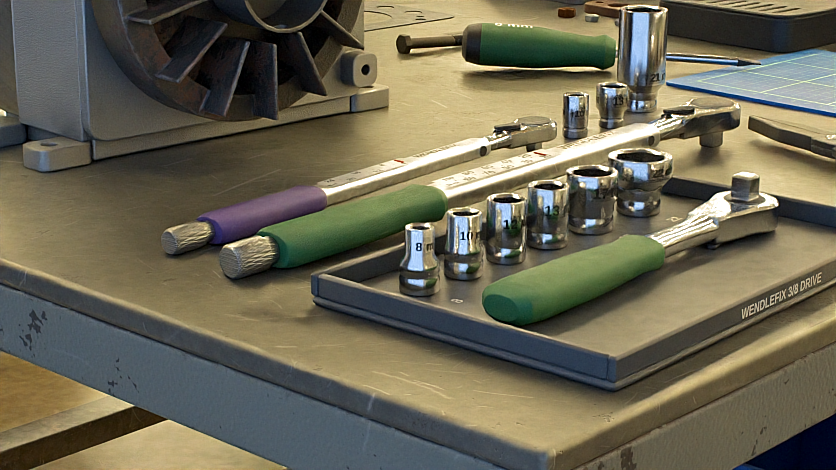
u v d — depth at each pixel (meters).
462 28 1.376
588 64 1.209
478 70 1.214
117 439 2.717
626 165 0.837
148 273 0.771
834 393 0.733
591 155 0.913
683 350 0.671
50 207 0.873
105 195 0.895
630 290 0.739
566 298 0.700
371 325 0.707
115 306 0.736
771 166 0.960
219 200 0.887
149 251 0.803
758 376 0.683
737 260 0.781
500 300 0.690
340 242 0.787
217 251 0.803
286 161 0.965
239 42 0.936
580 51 1.202
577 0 1.491
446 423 0.616
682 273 0.762
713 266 0.772
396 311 0.700
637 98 1.084
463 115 1.078
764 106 1.108
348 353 0.676
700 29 1.328
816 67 1.219
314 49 0.994
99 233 0.830
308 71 0.973
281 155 0.978
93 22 0.934
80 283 0.757
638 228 0.829
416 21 1.400
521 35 1.202
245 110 0.965
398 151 0.989
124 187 0.910
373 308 0.708
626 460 0.624
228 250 0.759
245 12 0.916
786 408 0.704
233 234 0.808
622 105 1.040
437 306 0.687
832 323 0.720
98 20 0.916
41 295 0.772
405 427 0.631
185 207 0.874
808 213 0.839
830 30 1.313
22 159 0.966
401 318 0.699
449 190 0.843
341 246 0.788
